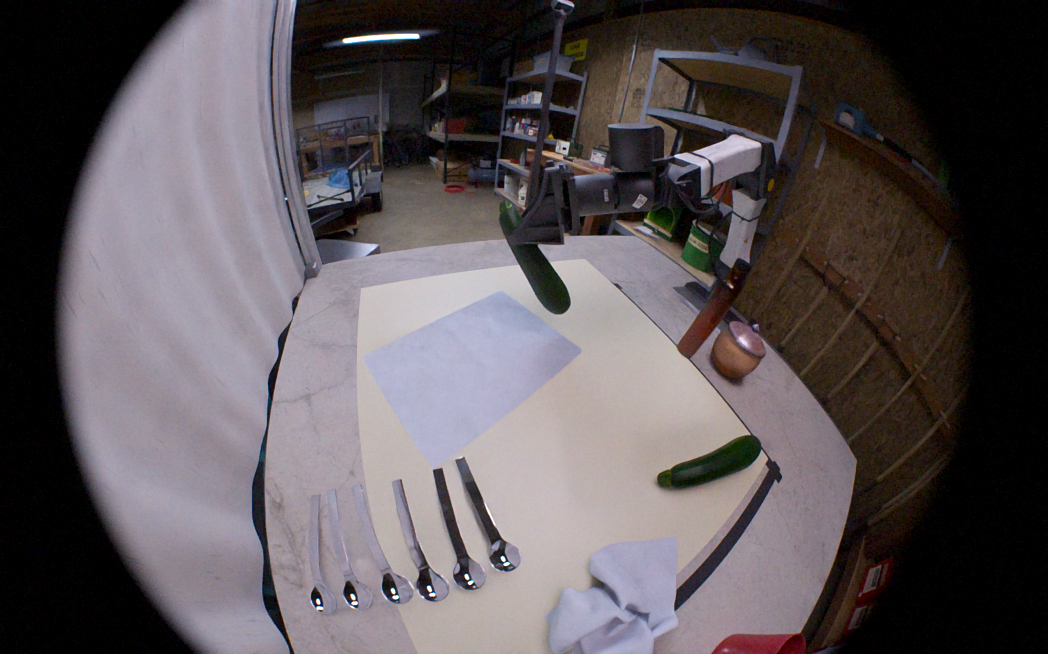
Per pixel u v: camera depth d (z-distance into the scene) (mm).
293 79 3565
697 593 146
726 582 147
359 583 139
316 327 383
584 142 2303
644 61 1299
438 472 251
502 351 403
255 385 241
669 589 157
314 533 159
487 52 4034
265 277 302
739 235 412
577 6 1604
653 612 139
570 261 663
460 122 3425
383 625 114
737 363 374
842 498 170
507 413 324
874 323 457
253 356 258
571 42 1854
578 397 355
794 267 920
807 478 232
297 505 181
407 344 387
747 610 103
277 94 225
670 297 609
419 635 115
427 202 3116
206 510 84
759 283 1159
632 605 130
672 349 456
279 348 651
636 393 370
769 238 1032
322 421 267
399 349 377
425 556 175
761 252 1104
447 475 253
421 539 195
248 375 230
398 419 294
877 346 427
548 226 321
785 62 434
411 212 2791
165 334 91
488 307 478
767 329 1147
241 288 239
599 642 113
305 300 429
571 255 694
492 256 631
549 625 137
